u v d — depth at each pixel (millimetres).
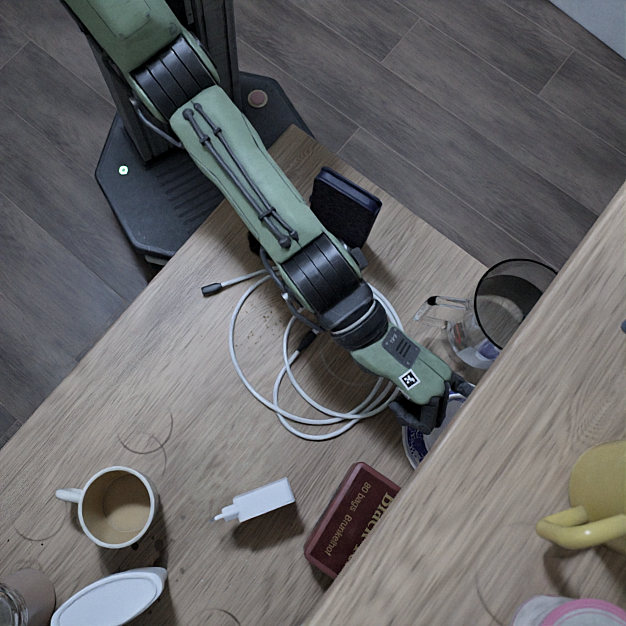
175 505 903
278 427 929
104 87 2073
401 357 778
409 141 2001
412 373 772
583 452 487
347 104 2040
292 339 963
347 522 835
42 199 1971
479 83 2052
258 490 834
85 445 927
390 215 1013
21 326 1865
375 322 771
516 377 503
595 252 529
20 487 913
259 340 964
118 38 752
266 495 832
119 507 898
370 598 463
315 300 763
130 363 958
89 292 1889
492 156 1983
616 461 420
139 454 922
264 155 813
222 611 865
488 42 2092
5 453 926
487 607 460
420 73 2065
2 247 1932
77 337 1853
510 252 1898
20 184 1986
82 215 1955
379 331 774
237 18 2134
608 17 1996
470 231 1918
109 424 934
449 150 1991
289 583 873
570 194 1944
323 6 2140
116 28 742
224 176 808
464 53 2082
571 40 2088
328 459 916
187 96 816
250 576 876
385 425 927
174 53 797
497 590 463
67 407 942
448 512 477
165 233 1671
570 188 1949
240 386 946
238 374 945
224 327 970
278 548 885
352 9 2135
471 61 2074
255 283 981
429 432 797
